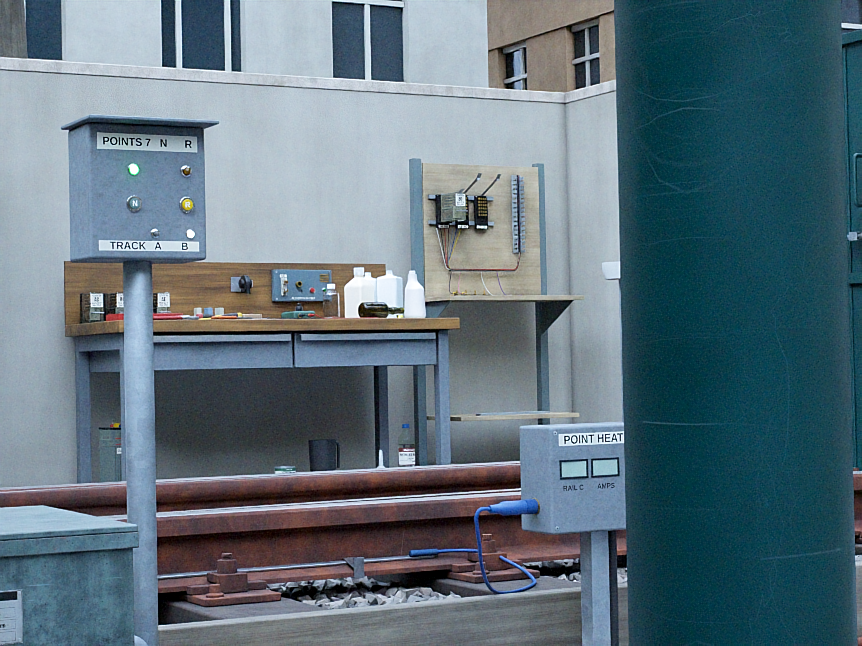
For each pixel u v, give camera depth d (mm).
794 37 532
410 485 4917
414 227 7707
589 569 3426
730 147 529
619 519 3411
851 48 6610
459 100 8014
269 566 3708
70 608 2416
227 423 7445
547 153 8226
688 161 533
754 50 529
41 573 2399
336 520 3766
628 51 551
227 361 6694
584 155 8140
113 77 7255
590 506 3380
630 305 552
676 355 535
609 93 7961
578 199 8187
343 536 3803
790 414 528
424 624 3370
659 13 539
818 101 537
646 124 543
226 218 7469
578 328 8195
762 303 528
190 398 7371
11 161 7048
